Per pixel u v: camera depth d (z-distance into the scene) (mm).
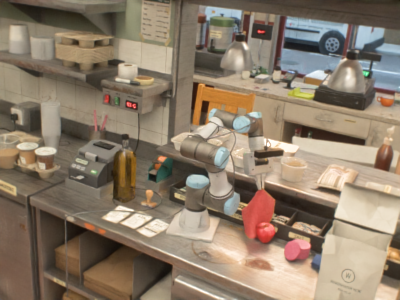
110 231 1897
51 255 2281
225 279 1668
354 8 1865
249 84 4294
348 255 1458
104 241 2269
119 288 2071
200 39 4588
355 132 3760
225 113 1830
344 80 1969
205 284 1723
